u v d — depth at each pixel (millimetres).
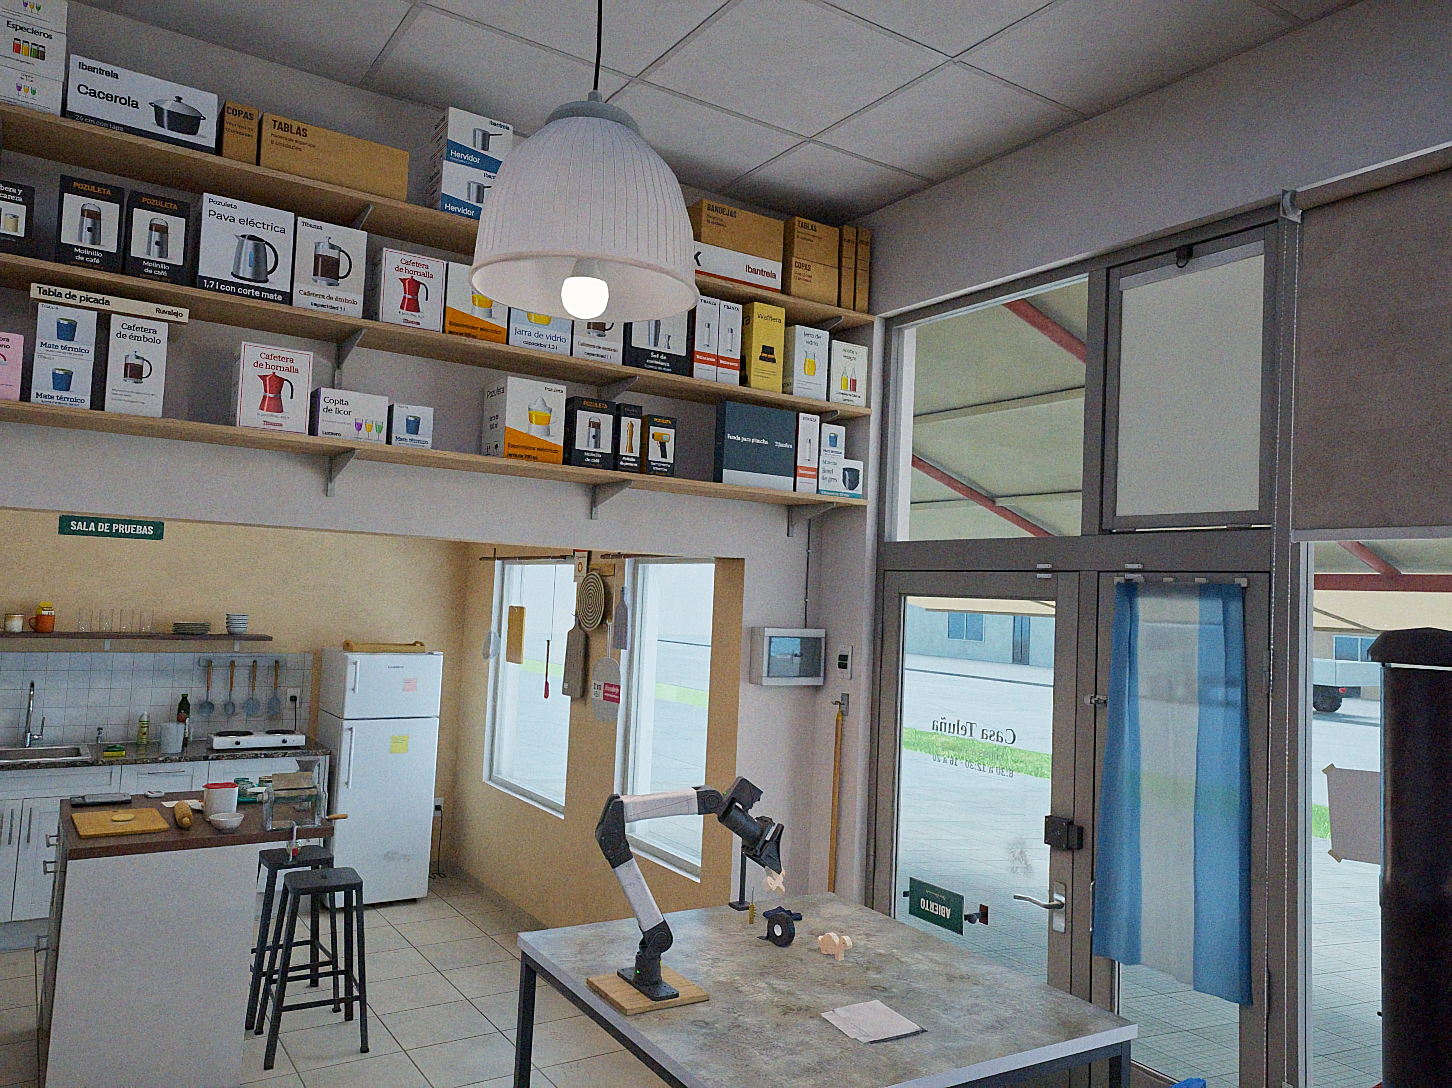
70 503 2675
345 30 2775
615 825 2506
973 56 2755
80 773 5430
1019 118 3087
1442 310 2281
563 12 2635
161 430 2621
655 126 3237
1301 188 2549
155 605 6139
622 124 1829
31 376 2639
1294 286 2586
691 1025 2365
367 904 6230
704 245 3403
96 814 4157
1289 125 2576
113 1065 3754
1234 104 2698
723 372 3430
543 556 5896
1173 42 2656
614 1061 4288
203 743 6095
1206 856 2649
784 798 3840
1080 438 4670
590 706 5467
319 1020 4579
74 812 4246
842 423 3907
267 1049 4129
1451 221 2283
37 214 2655
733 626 3803
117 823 4020
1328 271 2486
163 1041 3836
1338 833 2441
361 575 6761
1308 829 2514
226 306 2669
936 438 5173
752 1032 2343
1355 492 2395
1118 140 2980
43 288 2433
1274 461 2594
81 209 2480
